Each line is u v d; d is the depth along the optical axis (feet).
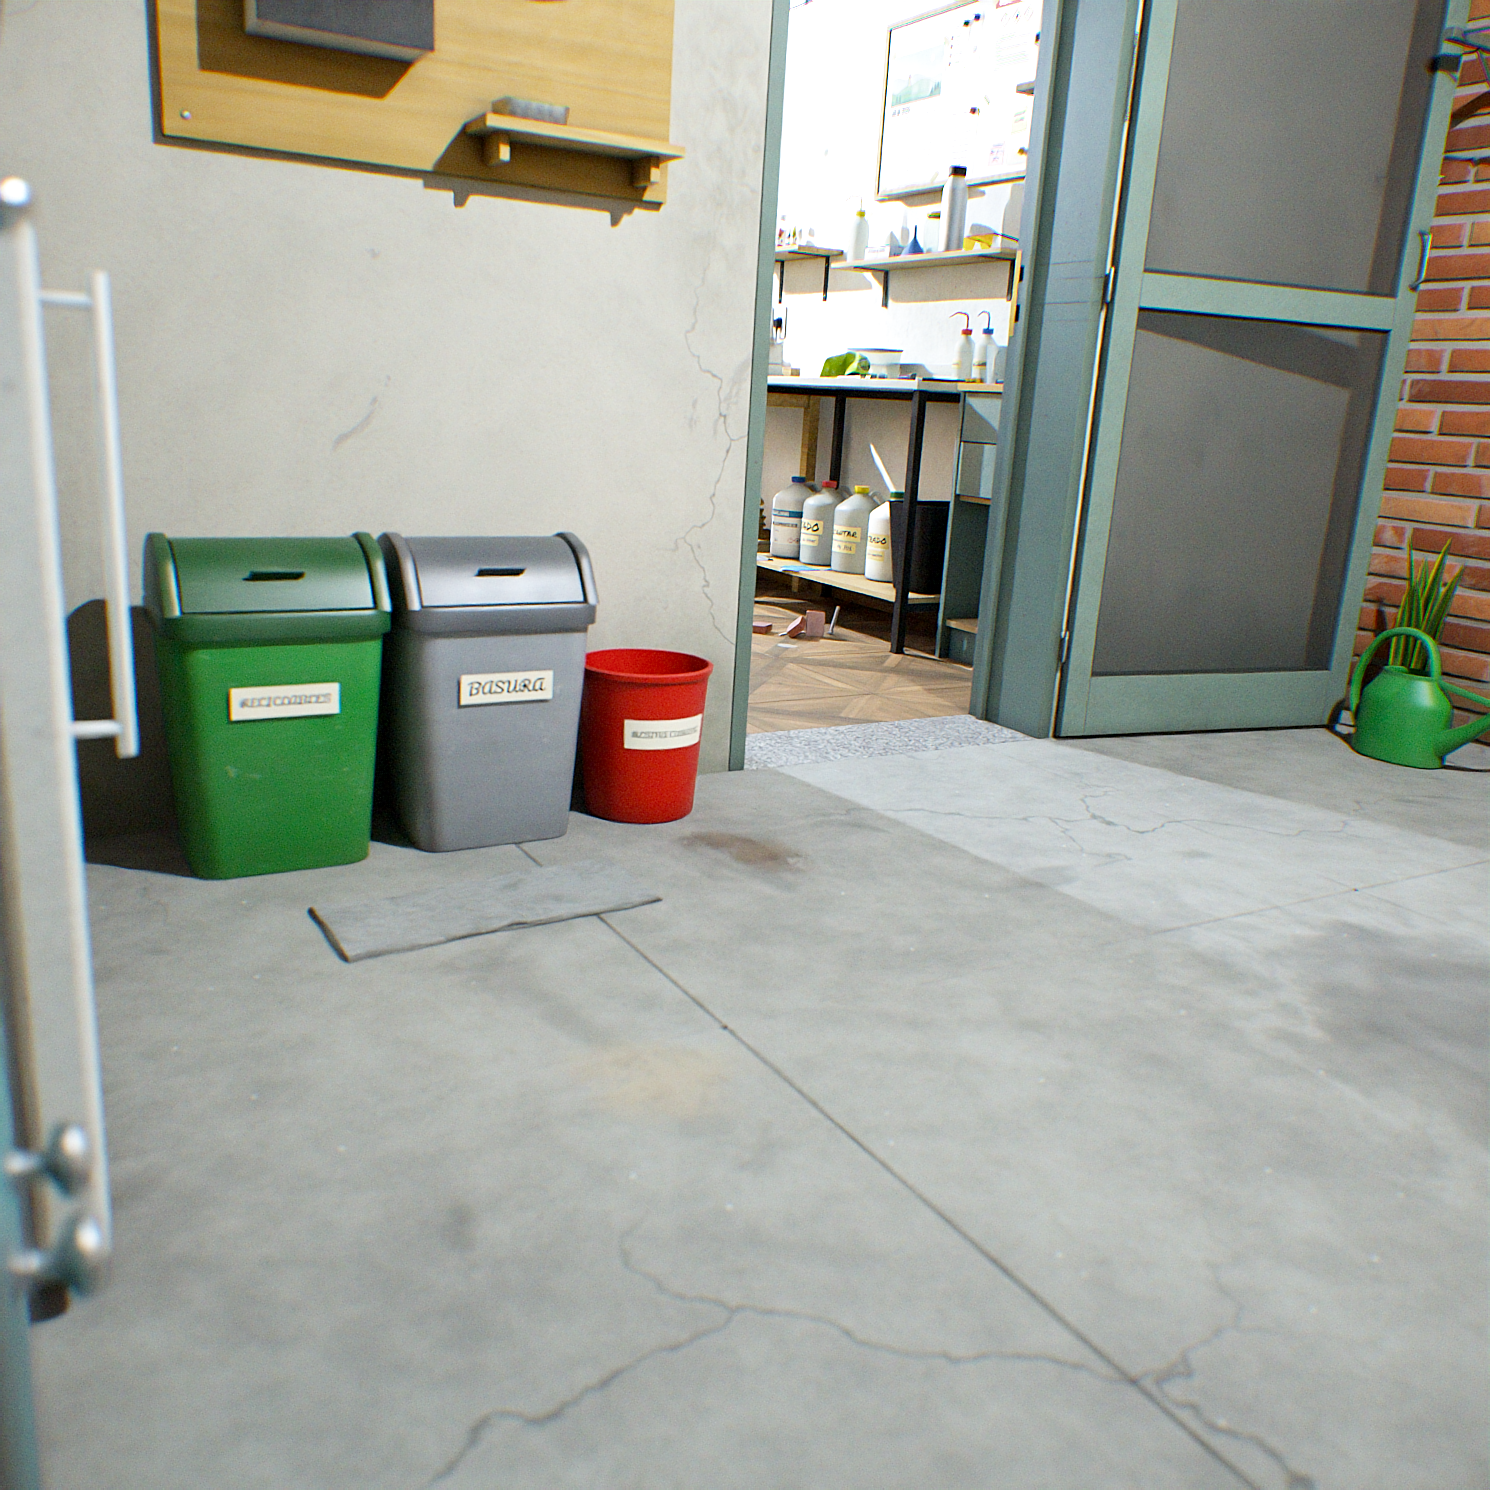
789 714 10.277
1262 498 10.018
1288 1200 4.196
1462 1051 5.283
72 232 6.035
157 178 6.149
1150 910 6.608
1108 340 9.176
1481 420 10.354
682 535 8.003
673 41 7.204
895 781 8.614
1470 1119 4.760
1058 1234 3.955
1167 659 10.105
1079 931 6.286
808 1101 4.643
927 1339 3.478
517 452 7.353
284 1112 4.368
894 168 14.785
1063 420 9.444
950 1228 3.954
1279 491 10.057
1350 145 9.466
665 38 7.118
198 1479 2.910
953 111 13.857
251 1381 3.200
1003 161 13.278
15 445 2.800
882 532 13.813
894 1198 4.087
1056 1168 4.300
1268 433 10.366
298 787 6.344
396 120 6.548
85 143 5.973
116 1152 4.094
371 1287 3.554
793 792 8.245
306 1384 3.201
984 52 13.385
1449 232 10.449
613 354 7.488
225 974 5.334
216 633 5.903
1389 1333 3.603
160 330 6.315
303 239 6.528
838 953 5.878
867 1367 3.364
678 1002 5.317
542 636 6.737
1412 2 9.955
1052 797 8.457
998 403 11.881
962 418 12.323
